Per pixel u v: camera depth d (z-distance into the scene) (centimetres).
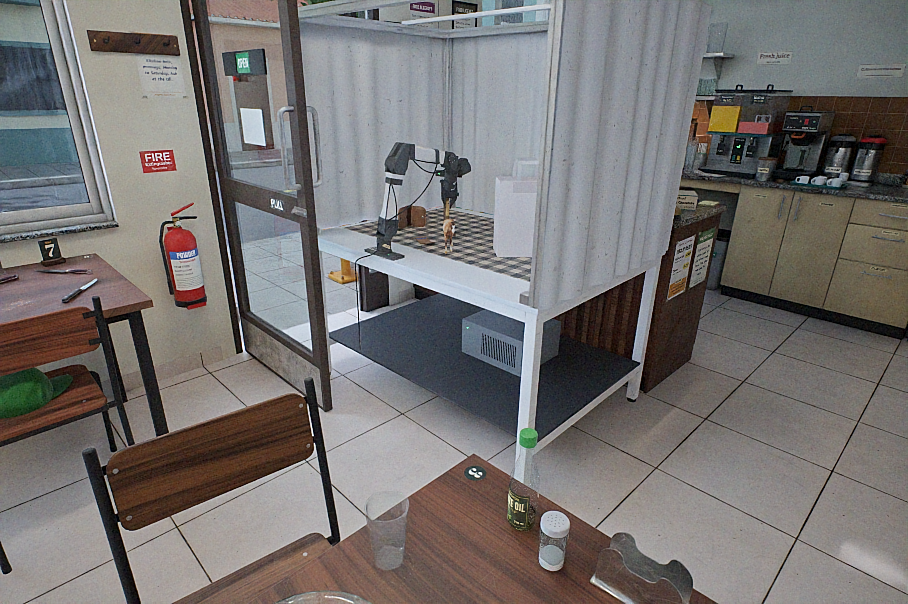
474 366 251.0
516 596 78.3
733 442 236.2
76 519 189.8
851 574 171.4
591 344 290.8
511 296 181.2
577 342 276.5
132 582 101.7
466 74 290.5
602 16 148.0
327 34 241.0
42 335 158.2
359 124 268.0
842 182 343.4
